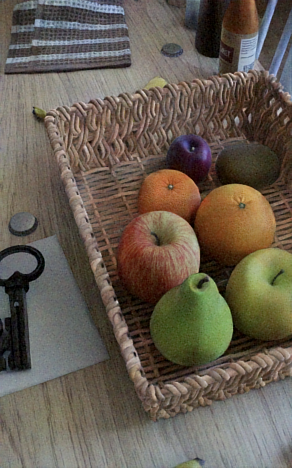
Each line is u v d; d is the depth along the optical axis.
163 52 0.796
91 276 0.563
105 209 0.612
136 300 0.540
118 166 0.651
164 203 0.558
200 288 0.435
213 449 0.455
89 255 0.481
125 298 0.542
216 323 0.448
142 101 0.614
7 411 0.474
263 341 0.516
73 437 0.461
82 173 0.642
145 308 0.541
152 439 0.461
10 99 0.734
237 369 0.411
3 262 0.572
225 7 0.732
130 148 0.647
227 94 0.648
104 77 0.762
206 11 0.743
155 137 0.687
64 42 0.808
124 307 0.542
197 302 0.431
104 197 0.627
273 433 0.463
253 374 0.433
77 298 0.547
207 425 0.469
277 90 0.618
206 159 0.597
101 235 0.591
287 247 0.581
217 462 0.448
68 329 0.526
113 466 0.446
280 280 0.487
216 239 0.523
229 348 0.511
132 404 0.481
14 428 0.464
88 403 0.481
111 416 0.474
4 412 0.473
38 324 0.528
